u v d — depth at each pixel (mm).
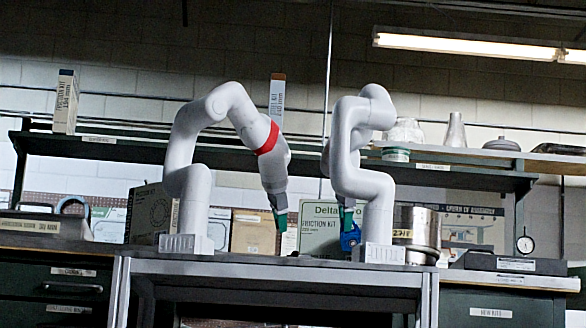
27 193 8271
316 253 3720
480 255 3459
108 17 8687
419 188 8493
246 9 8772
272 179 3364
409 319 3395
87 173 8367
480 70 8763
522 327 3410
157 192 3545
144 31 8676
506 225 8461
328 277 2917
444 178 4037
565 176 8586
